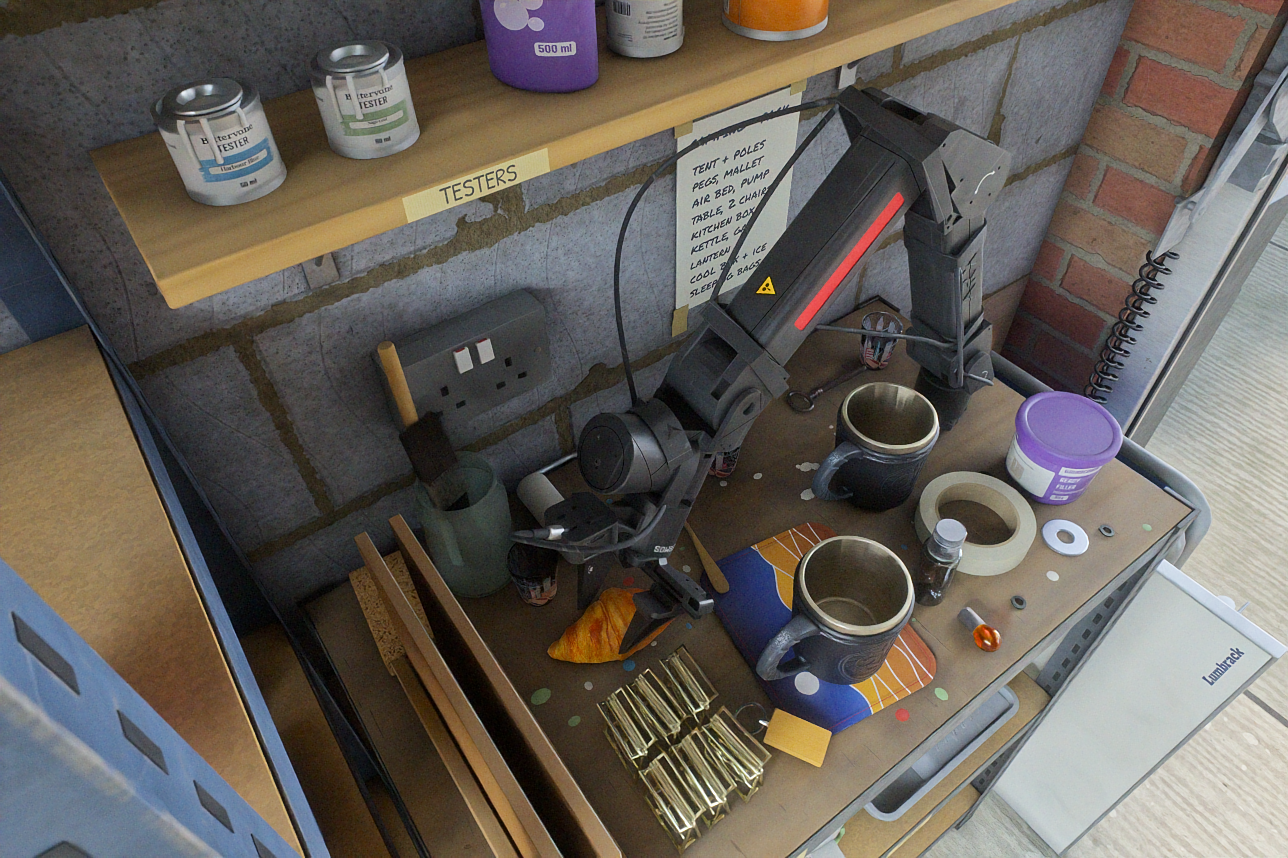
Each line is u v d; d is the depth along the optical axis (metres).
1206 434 2.153
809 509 0.874
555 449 0.910
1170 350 1.282
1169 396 1.844
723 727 0.664
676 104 0.519
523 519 0.871
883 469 0.816
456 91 0.529
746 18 0.572
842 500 0.882
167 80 0.490
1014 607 0.791
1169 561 1.012
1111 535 0.843
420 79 0.542
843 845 1.050
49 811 0.146
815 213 0.628
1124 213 1.208
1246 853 1.469
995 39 0.946
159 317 0.569
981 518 0.863
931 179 0.599
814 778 0.684
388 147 0.472
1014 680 1.198
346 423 0.718
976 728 1.118
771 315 0.627
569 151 0.492
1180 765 1.575
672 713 0.671
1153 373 1.314
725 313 0.640
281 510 0.732
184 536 0.430
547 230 0.724
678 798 0.627
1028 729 1.262
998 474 0.903
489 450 0.847
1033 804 1.455
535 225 0.713
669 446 0.634
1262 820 1.506
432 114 0.508
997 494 0.854
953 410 0.933
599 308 0.821
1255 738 1.608
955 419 0.946
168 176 0.462
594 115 0.504
